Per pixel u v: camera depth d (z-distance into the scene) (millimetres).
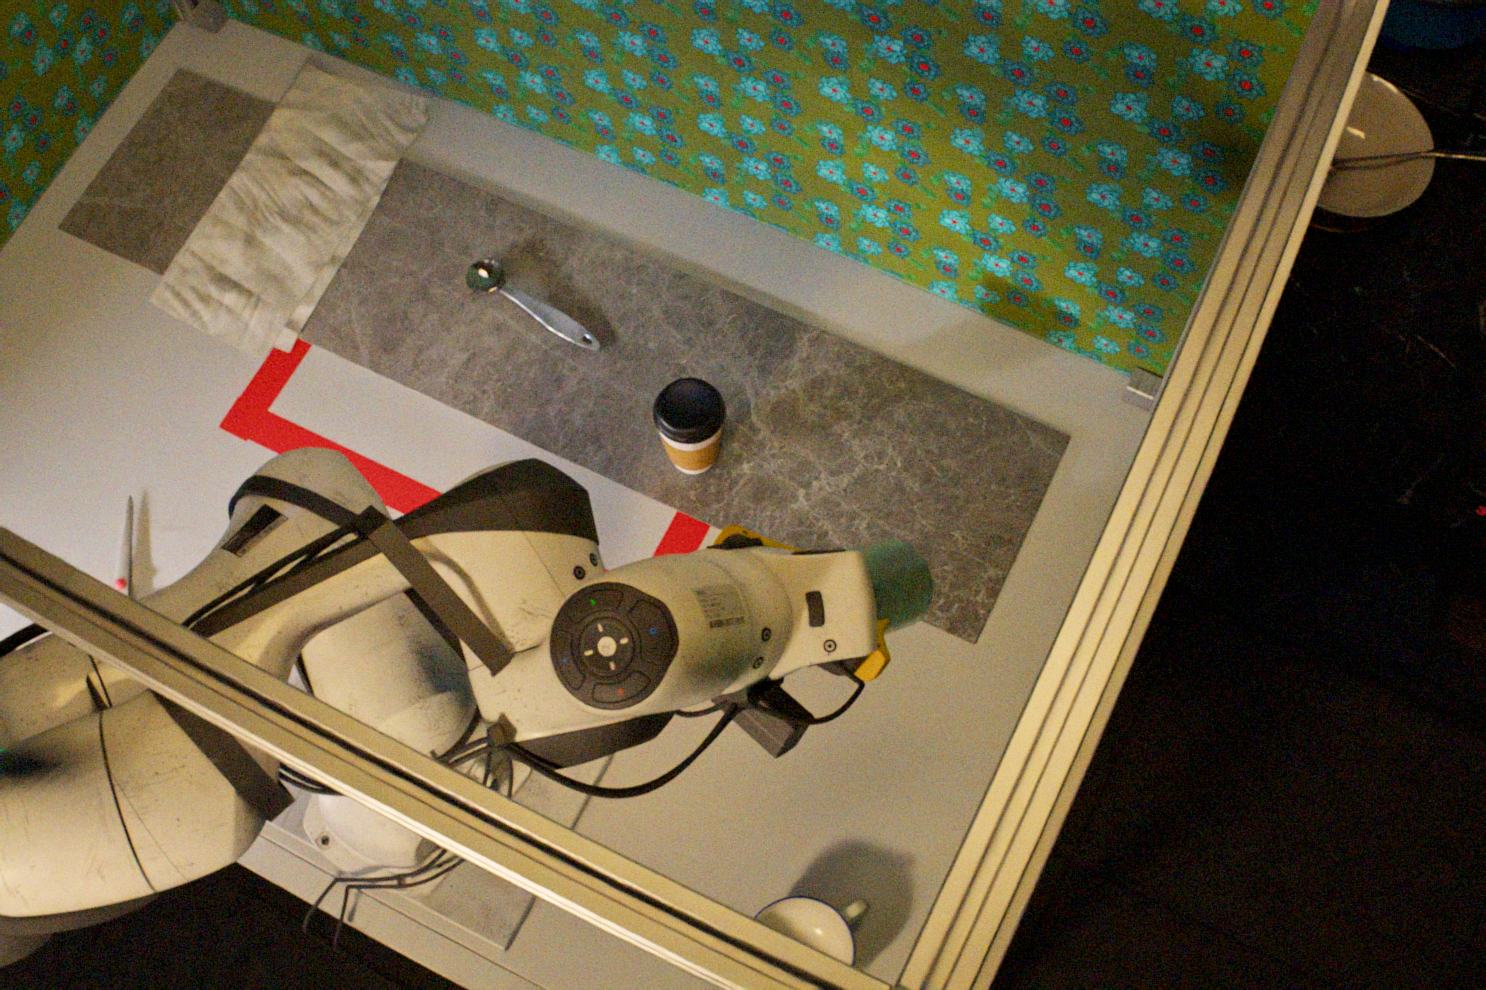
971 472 1596
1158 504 759
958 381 1639
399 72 1783
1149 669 2461
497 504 952
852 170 1554
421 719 1111
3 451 1626
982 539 1568
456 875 1436
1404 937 2288
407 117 1777
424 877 1427
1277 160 834
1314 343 1796
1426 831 2350
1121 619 736
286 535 1139
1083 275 1525
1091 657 736
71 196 1750
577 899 690
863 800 1473
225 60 1820
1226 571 2347
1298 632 2378
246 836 913
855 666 1079
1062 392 1632
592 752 949
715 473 1599
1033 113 1354
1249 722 2425
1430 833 2349
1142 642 2479
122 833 871
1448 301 1816
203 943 2314
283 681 731
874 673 1089
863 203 1594
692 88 1556
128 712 903
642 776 1485
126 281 1704
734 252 1702
